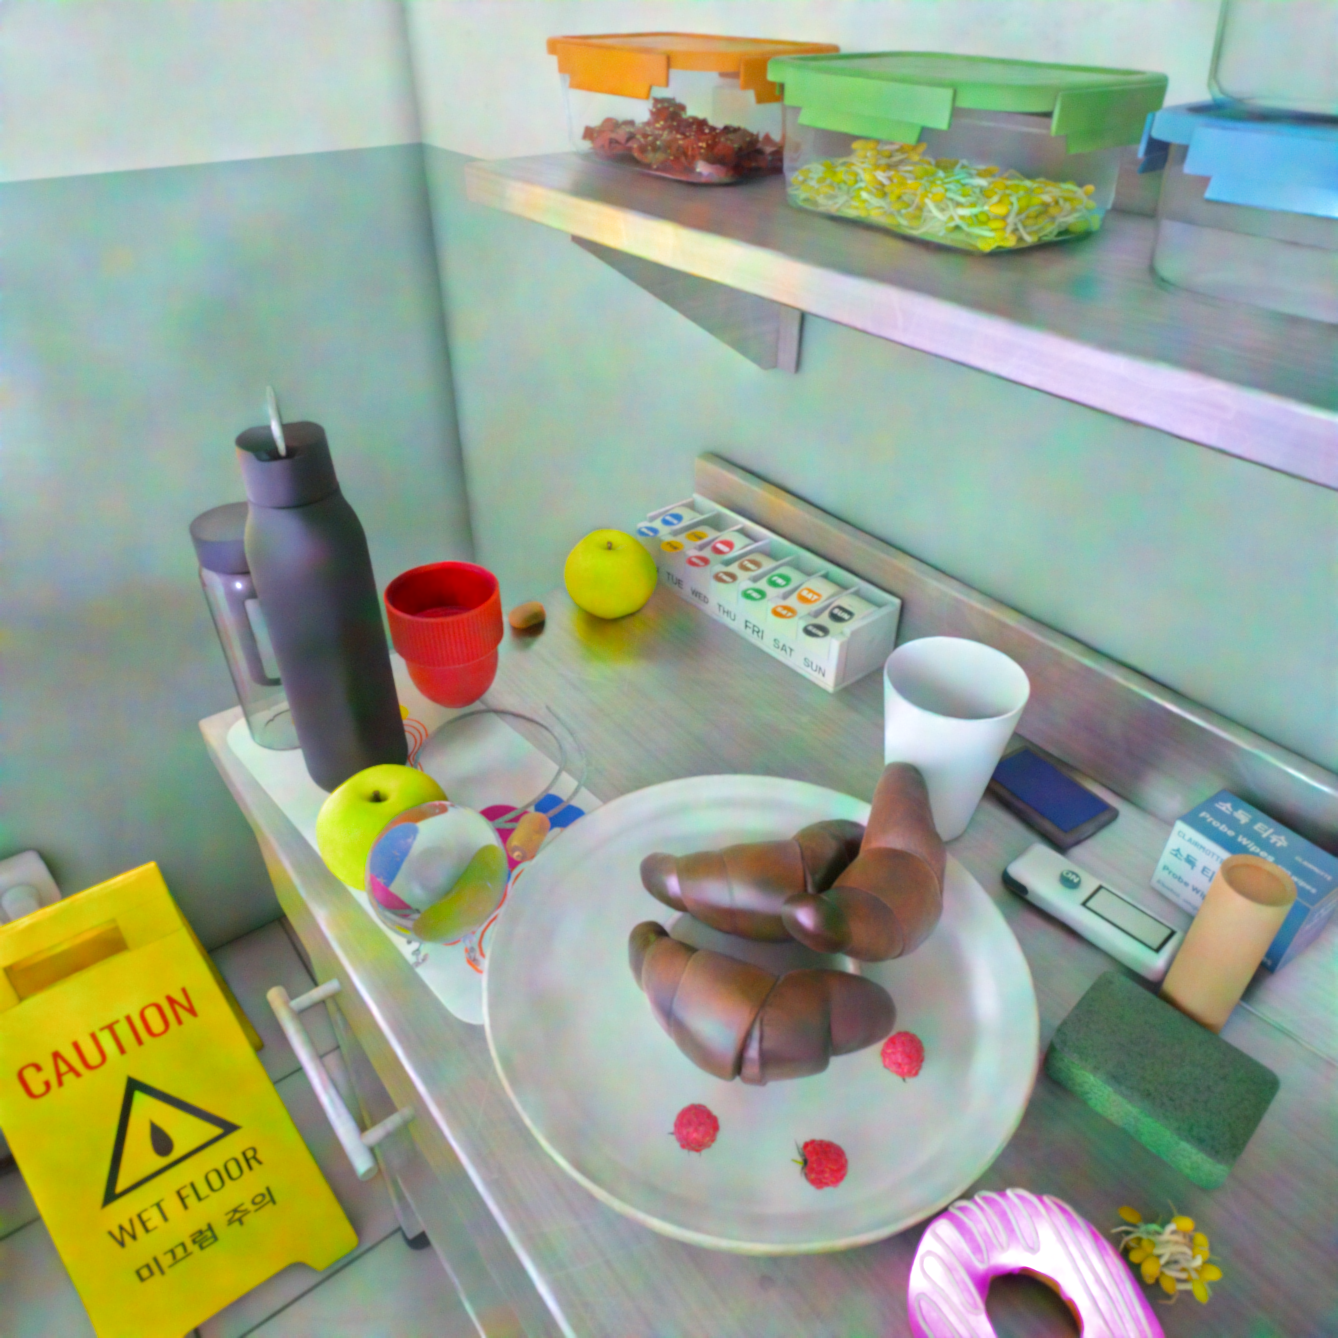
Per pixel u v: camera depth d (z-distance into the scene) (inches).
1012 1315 17.14
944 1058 20.58
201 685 54.82
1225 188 14.68
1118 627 26.94
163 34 40.21
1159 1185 18.97
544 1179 19.00
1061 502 26.96
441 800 24.44
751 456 36.84
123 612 50.27
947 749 23.77
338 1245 48.54
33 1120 38.99
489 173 26.47
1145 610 26.10
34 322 42.13
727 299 30.86
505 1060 19.62
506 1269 21.31
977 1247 16.81
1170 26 20.74
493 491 56.39
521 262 44.96
